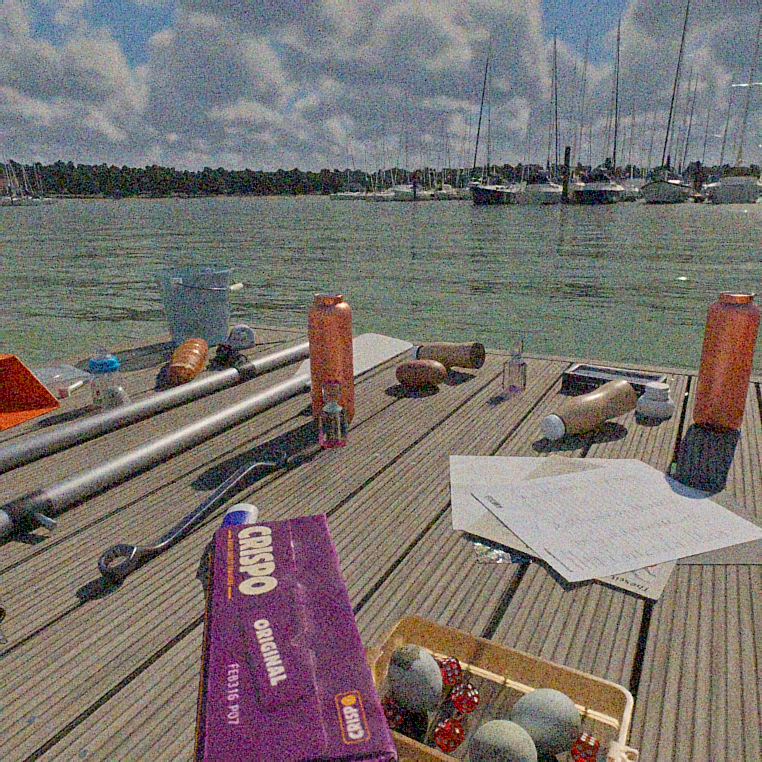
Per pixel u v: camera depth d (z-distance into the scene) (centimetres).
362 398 119.9
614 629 55.4
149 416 111.8
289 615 25.8
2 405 117.9
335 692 21.8
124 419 106.0
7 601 60.8
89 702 48.3
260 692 21.9
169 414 112.6
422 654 45.9
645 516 74.0
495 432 101.5
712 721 45.7
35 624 57.4
